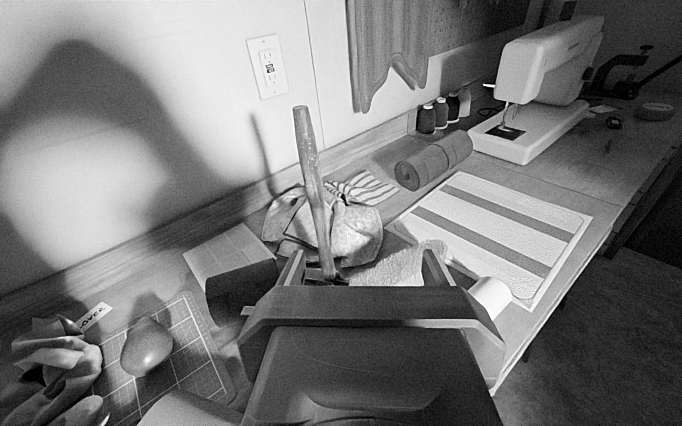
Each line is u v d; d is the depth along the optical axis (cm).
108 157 51.2
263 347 13.3
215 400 40.3
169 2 47.5
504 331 44.2
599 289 136.4
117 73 47.2
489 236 59.0
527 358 113.5
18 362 40.4
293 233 60.1
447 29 88.4
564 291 48.9
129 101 49.7
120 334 49.8
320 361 11.0
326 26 66.2
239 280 46.6
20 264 50.1
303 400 9.6
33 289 51.3
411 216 66.0
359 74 70.7
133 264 60.1
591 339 119.5
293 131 72.8
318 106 74.7
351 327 12.4
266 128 67.8
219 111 59.6
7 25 38.7
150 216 59.9
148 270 61.4
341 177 82.3
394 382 10.1
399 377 10.3
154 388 42.4
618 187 67.6
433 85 100.0
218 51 54.8
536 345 119.6
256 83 61.9
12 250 48.7
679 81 105.8
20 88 41.7
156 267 61.9
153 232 59.9
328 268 49.3
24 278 51.3
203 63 54.1
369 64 70.7
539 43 64.3
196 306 52.8
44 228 50.0
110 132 49.9
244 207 71.2
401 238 61.4
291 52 63.7
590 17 77.5
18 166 44.8
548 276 50.4
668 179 119.3
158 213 60.6
